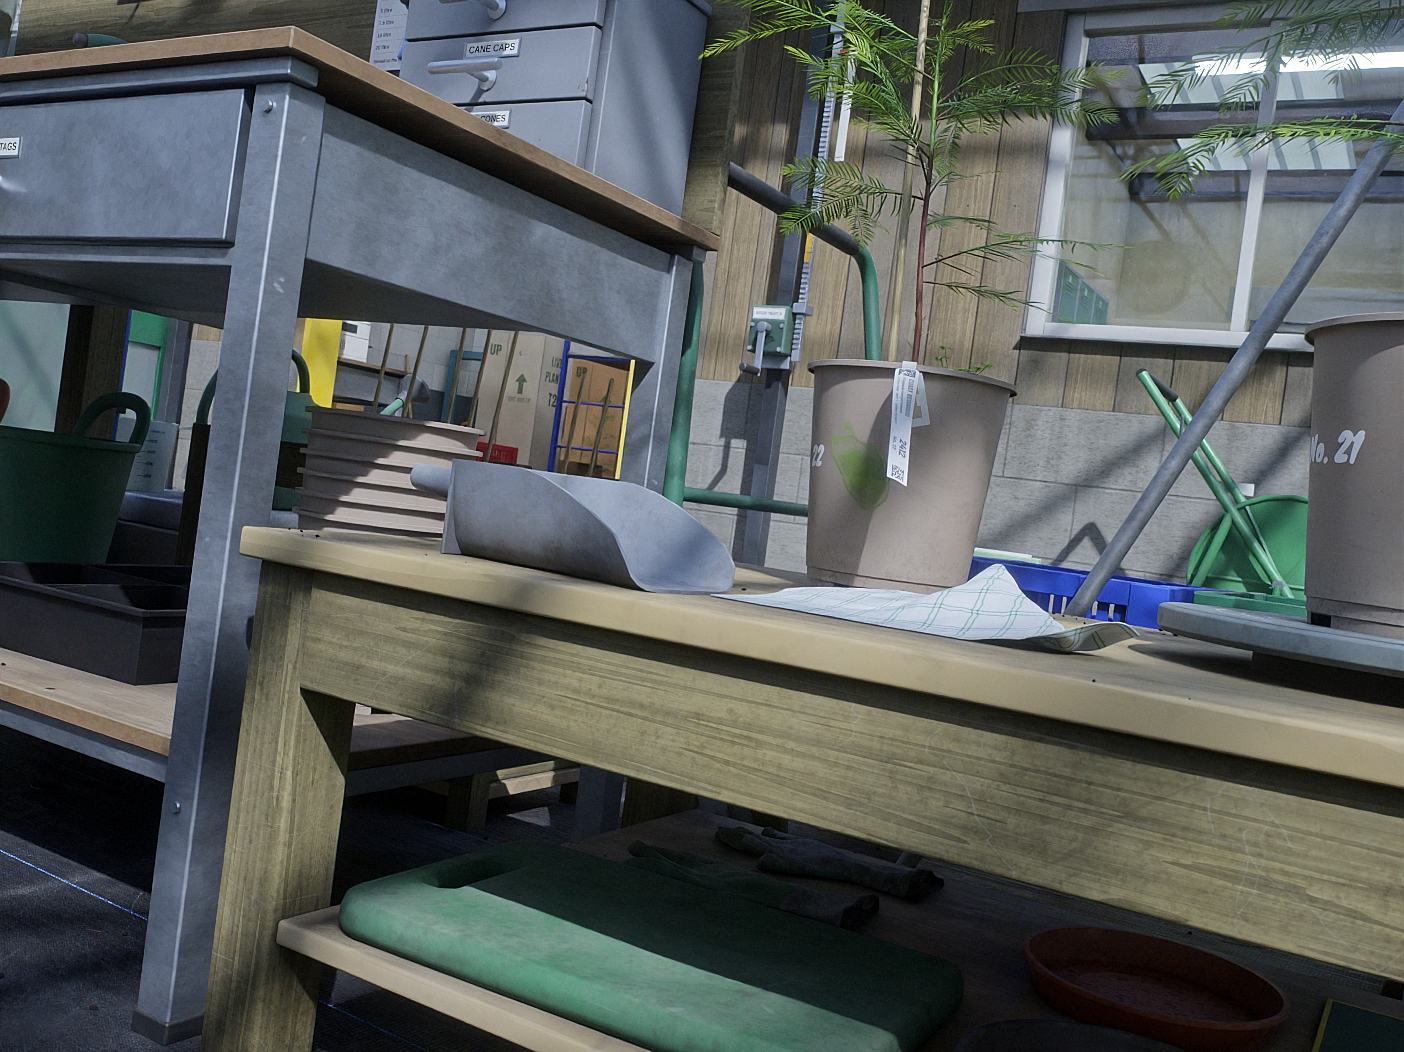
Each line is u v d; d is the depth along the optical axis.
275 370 1.021
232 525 1.004
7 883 1.306
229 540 1.004
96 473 1.684
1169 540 3.622
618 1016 0.811
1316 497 0.852
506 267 1.259
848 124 4.197
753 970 0.890
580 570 0.869
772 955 0.925
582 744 0.801
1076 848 0.648
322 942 0.915
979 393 1.092
